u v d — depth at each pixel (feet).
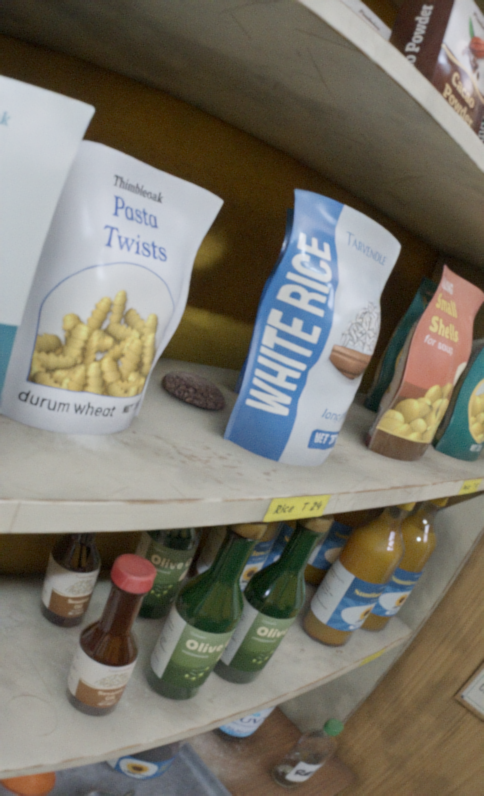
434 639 2.328
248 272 1.872
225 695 1.606
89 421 0.981
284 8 0.621
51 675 1.409
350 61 0.746
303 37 0.712
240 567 1.410
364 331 1.225
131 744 1.255
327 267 1.139
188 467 1.032
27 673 1.370
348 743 2.572
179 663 1.445
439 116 0.854
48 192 0.648
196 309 1.813
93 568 1.603
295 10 0.617
